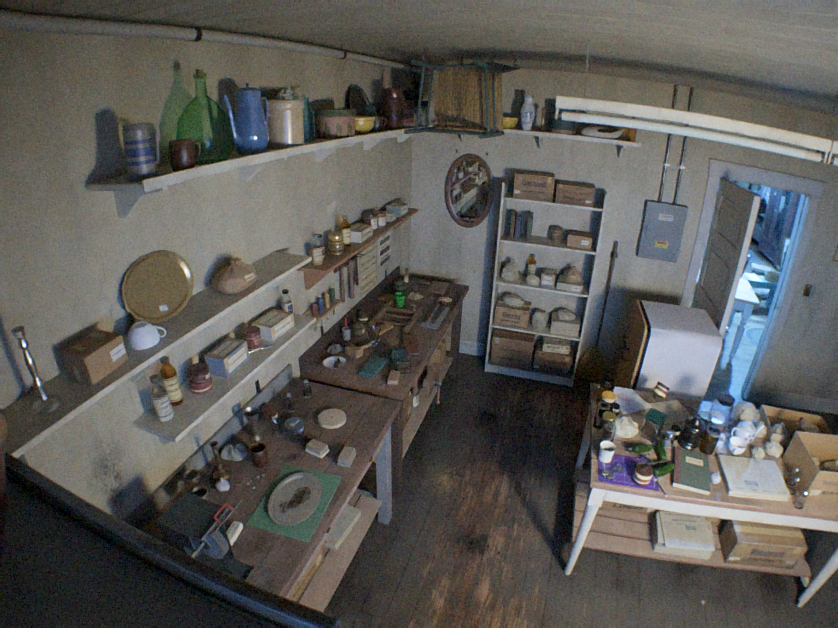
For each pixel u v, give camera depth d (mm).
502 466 3253
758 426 2277
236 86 1792
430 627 2145
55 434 1235
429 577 2427
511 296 4133
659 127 1717
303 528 1683
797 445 1972
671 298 3829
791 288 3395
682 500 1939
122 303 1451
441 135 3900
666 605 2170
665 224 3517
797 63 1284
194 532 1291
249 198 2034
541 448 3426
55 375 1223
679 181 3391
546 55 2407
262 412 2260
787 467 2023
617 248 3818
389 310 3507
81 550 193
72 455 1301
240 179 1944
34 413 1052
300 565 1540
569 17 1300
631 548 2354
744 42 1169
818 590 2096
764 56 1306
